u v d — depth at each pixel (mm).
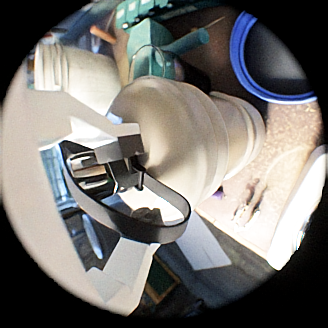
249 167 268
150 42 271
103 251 1693
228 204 314
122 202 2170
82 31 723
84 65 425
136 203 118
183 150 87
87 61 435
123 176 88
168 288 1871
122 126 60
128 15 341
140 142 68
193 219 1602
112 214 54
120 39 480
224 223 330
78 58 415
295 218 179
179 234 64
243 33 212
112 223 56
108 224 57
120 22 371
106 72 481
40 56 325
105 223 57
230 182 302
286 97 194
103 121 52
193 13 276
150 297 1732
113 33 505
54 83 367
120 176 87
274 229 249
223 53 257
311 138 187
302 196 170
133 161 97
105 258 2771
